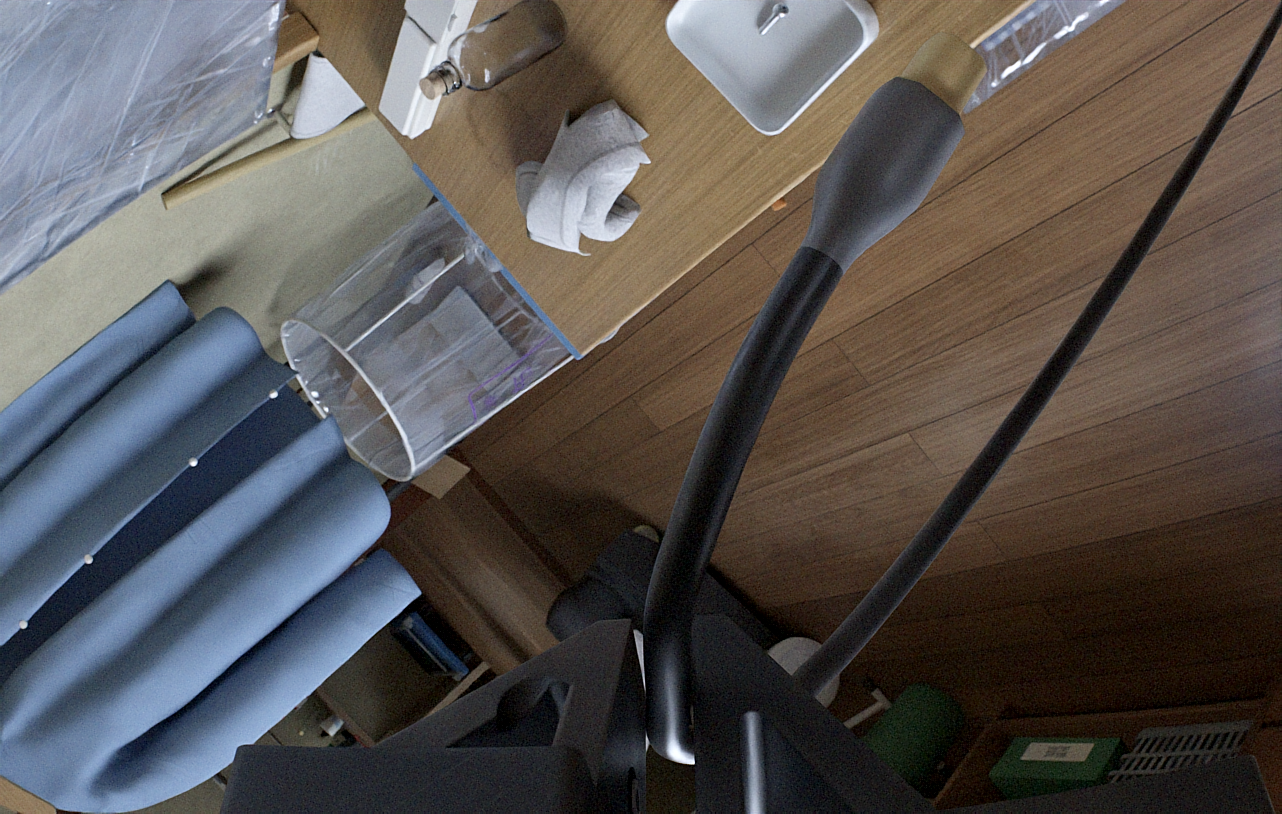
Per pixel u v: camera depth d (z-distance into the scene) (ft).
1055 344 4.717
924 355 5.384
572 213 2.168
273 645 4.501
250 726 4.297
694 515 0.356
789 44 1.701
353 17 2.542
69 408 4.261
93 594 4.295
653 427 7.756
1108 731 5.919
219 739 4.208
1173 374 4.320
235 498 4.500
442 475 9.365
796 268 0.352
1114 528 5.181
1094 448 4.944
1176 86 3.457
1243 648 4.989
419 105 2.469
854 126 0.363
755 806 0.418
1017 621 6.269
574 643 0.397
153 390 4.406
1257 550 4.540
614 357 7.488
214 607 4.313
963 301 4.957
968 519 5.982
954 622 6.750
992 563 6.083
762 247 5.699
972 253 4.725
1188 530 4.807
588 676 0.364
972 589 6.384
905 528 6.462
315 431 4.752
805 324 0.351
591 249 2.517
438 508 12.491
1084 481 5.133
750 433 0.352
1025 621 6.212
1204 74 3.337
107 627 4.088
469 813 0.254
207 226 4.370
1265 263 3.639
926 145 0.351
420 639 16.034
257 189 4.481
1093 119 3.819
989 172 4.358
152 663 4.120
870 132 0.351
